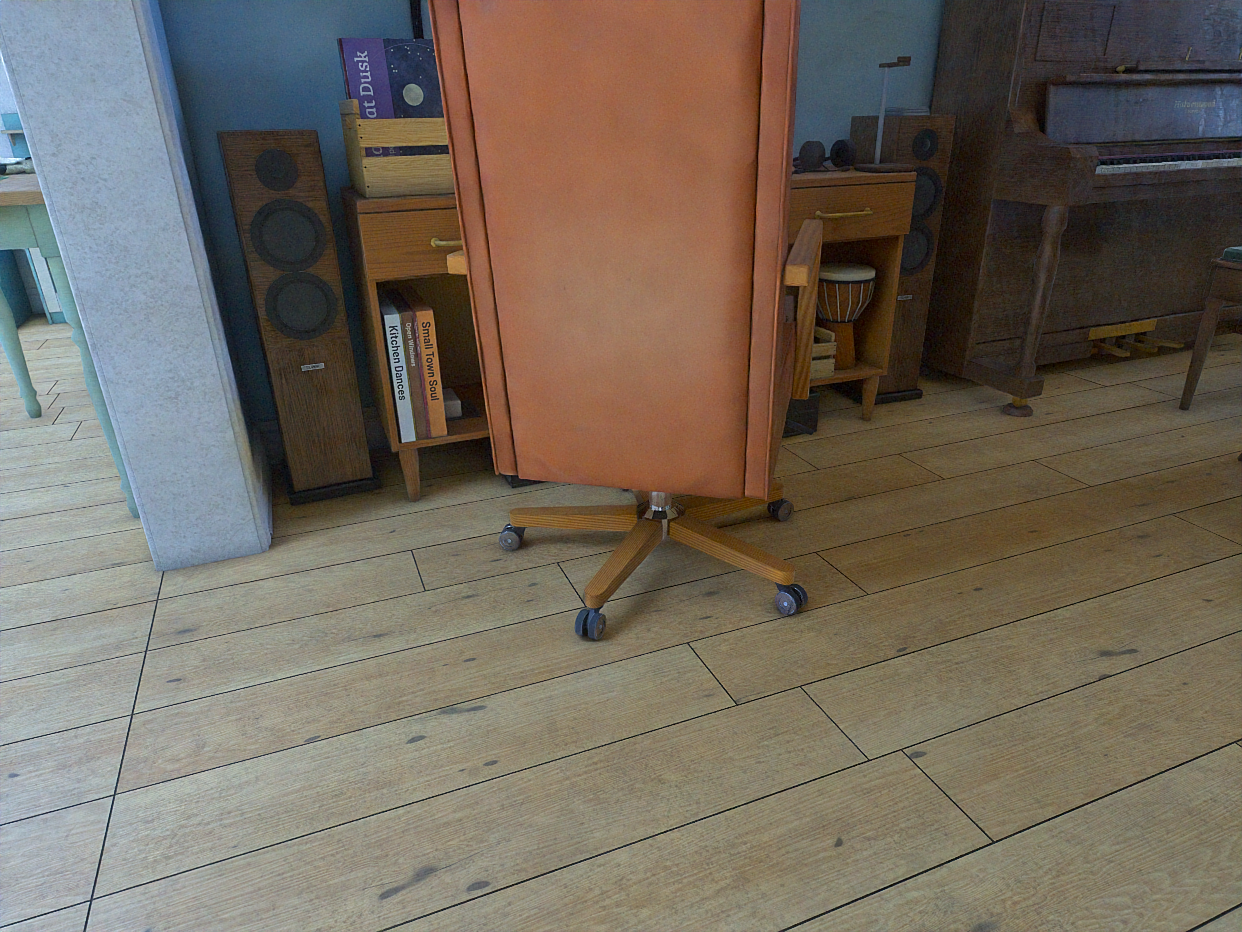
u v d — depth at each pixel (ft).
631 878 3.443
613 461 4.625
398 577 5.710
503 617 5.237
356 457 6.906
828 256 8.650
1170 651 4.801
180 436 5.529
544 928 3.239
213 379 5.469
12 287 12.866
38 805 3.864
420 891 3.402
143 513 5.649
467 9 3.613
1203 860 3.478
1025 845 3.563
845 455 7.570
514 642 4.989
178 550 5.818
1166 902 3.299
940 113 8.640
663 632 5.059
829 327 8.079
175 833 3.699
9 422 8.770
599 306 4.165
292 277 6.140
